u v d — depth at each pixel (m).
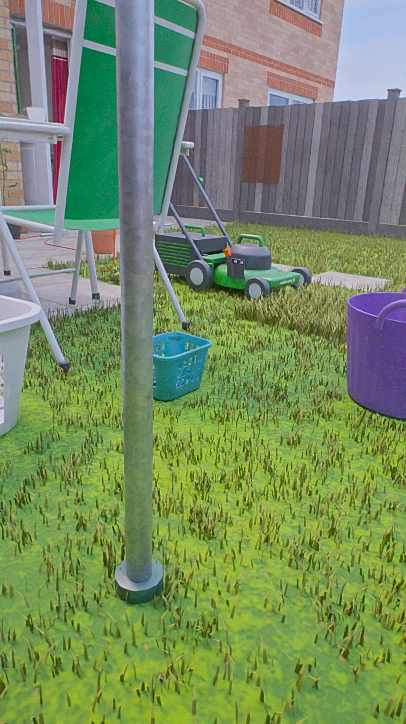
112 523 0.857
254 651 0.636
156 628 0.663
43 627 0.658
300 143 5.601
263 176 5.984
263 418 1.218
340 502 0.938
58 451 1.069
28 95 7.957
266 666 0.617
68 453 1.063
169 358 1.246
